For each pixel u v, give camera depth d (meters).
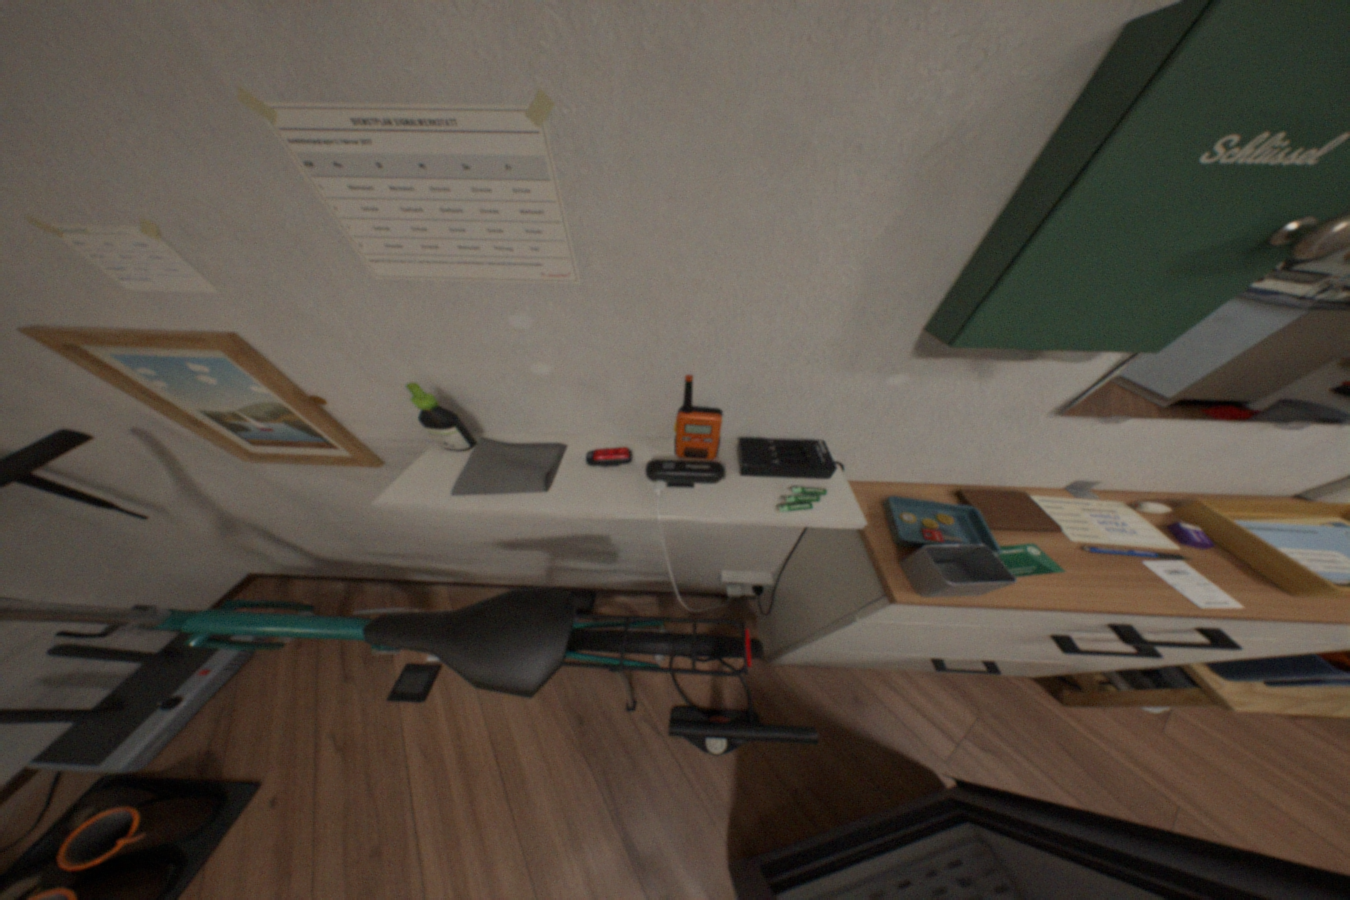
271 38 0.228
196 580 1.167
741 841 0.813
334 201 0.302
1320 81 0.188
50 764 0.856
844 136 0.255
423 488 0.450
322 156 0.277
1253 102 0.196
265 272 0.358
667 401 0.483
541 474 0.443
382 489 0.729
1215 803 0.873
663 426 0.527
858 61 0.226
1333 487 0.567
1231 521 0.506
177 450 0.640
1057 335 0.317
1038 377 0.423
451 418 0.466
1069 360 0.402
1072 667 0.858
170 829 0.751
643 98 0.244
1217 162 0.217
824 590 0.672
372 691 1.039
